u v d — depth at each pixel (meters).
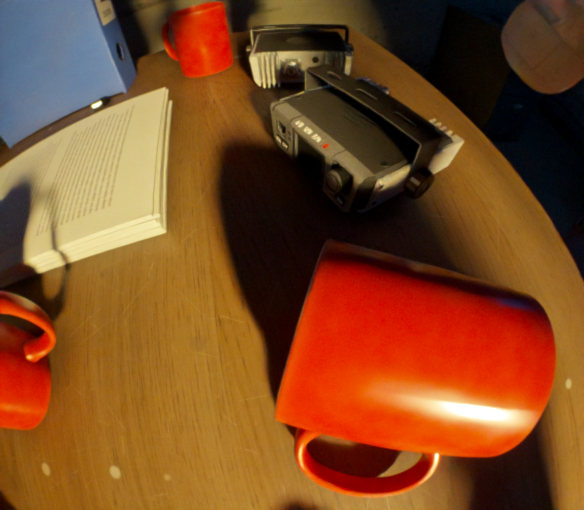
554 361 0.063
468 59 1.153
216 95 0.291
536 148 1.392
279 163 0.223
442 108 0.274
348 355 0.073
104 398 0.133
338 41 0.278
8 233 0.173
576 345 0.132
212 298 0.166
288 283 0.170
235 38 0.414
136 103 0.256
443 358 0.069
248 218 0.195
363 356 0.072
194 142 0.244
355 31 0.428
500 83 1.015
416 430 0.070
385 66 0.331
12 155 0.293
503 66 0.938
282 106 0.194
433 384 0.068
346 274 0.085
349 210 0.179
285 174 0.216
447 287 0.084
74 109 0.315
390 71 0.322
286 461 0.119
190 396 0.137
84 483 0.102
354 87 0.174
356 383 0.072
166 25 0.289
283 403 0.079
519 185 0.212
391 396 0.070
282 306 0.163
